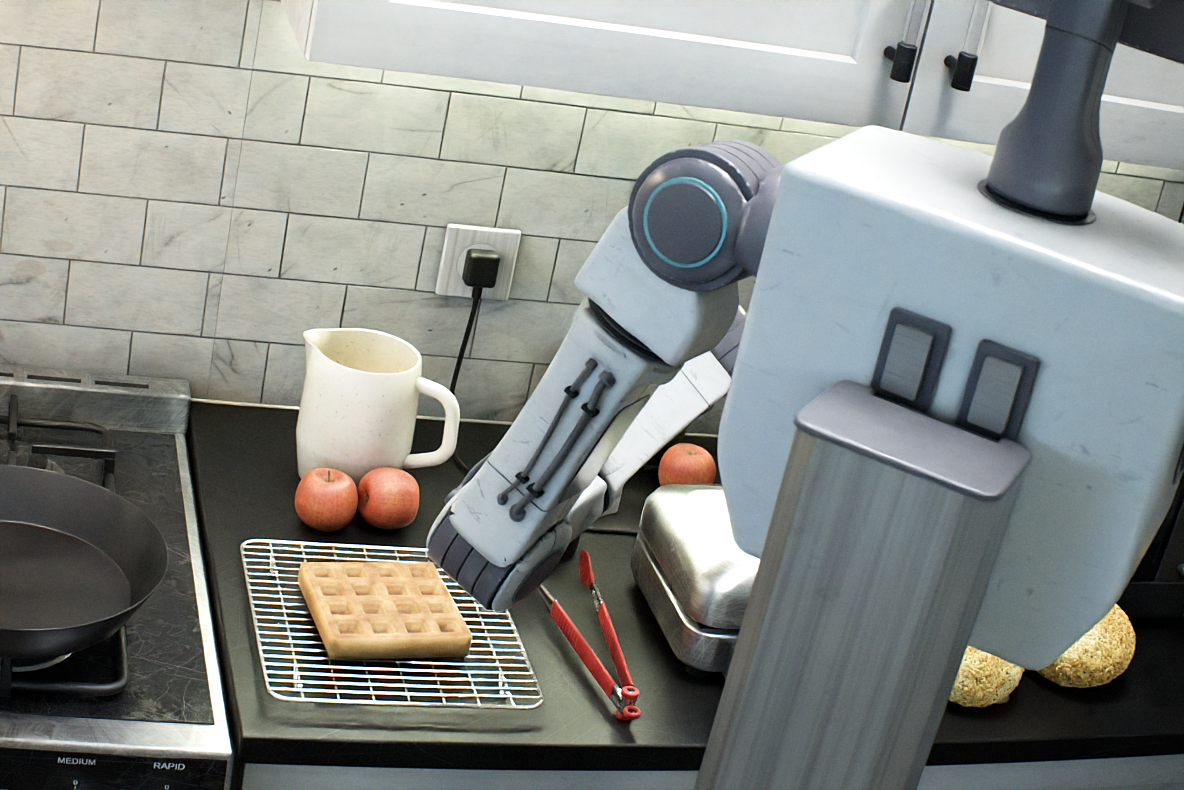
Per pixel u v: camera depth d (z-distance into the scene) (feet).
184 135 6.462
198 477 6.355
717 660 5.646
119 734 4.964
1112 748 5.810
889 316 3.771
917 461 3.480
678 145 6.913
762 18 5.595
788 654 3.673
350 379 6.197
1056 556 3.713
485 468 4.646
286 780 5.176
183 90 6.400
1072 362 3.615
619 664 5.611
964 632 3.623
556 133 6.784
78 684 5.040
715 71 5.599
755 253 4.143
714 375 5.308
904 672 3.554
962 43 5.756
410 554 6.118
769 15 5.596
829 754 3.674
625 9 5.484
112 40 6.274
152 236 6.573
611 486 5.008
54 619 5.142
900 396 3.793
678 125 6.883
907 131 5.827
